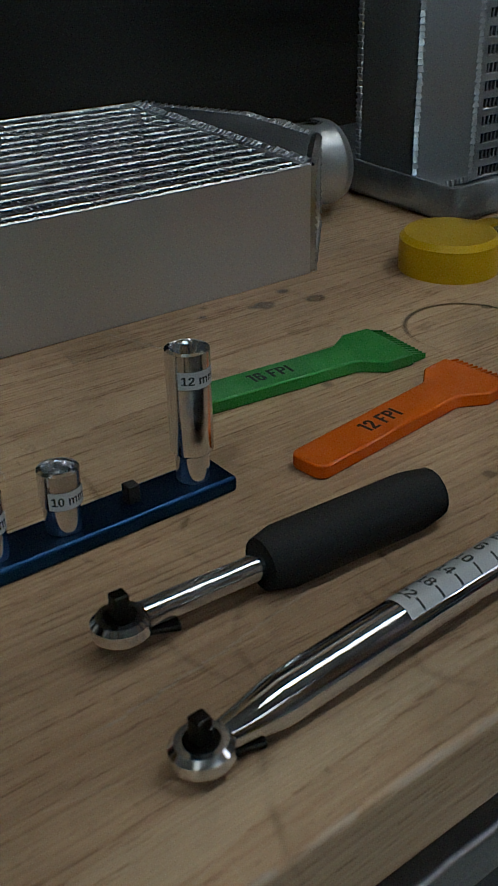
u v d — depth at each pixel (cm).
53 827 32.6
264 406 56.9
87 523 45.4
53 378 59.3
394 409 55.2
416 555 45.2
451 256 72.3
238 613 41.6
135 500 46.7
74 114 82.1
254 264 71.0
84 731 36.0
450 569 40.8
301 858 32.0
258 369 59.0
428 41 85.2
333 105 106.5
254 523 47.1
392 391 58.8
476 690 38.1
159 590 42.7
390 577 43.8
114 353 62.3
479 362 62.3
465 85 89.7
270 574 41.9
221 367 61.0
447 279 73.1
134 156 71.9
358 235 82.1
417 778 34.8
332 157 82.9
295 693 35.5
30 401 56.8
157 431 54.2
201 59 94.8
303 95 103.6
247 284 71.3
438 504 45.9
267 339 64.6
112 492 49.1
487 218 78.0
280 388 57.8
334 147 83.1
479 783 37.8
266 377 58.1
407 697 37.7
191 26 93.0
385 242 80.8
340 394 58.3
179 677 38.4
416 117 87.2
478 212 85.8
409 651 39.8
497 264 74.8
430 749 35.6
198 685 38.0
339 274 74.6
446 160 91.5
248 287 71.4
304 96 103.8
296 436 54.1
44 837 32.3
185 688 37.9
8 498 48.5
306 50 102.0
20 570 42.9
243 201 68.6
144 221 64.2
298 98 103.4
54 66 86.3
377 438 52.5
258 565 41.6
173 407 46.4
